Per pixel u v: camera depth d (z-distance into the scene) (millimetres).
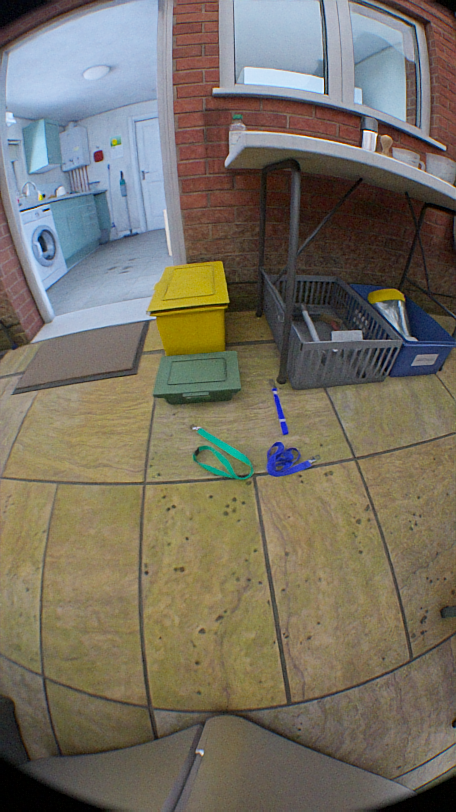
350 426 740
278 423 756
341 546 495
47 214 1574
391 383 871
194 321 786
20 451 661
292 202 478
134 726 157
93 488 598
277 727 184
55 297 1654
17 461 632
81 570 436
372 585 416
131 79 1041
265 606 409
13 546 433
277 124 601
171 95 541
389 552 466
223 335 849
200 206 857
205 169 739
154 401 831
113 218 2979
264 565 477
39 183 1749
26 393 864
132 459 670
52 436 714
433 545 452
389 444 685
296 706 224
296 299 1246
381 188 797
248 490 609
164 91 516
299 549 499
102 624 349
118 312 1308
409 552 454
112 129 1977
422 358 821
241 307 1250
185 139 626
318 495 592
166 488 611
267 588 439
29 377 914
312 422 756
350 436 714
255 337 1074
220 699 246
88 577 426
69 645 286
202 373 796
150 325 1176
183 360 840
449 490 552
